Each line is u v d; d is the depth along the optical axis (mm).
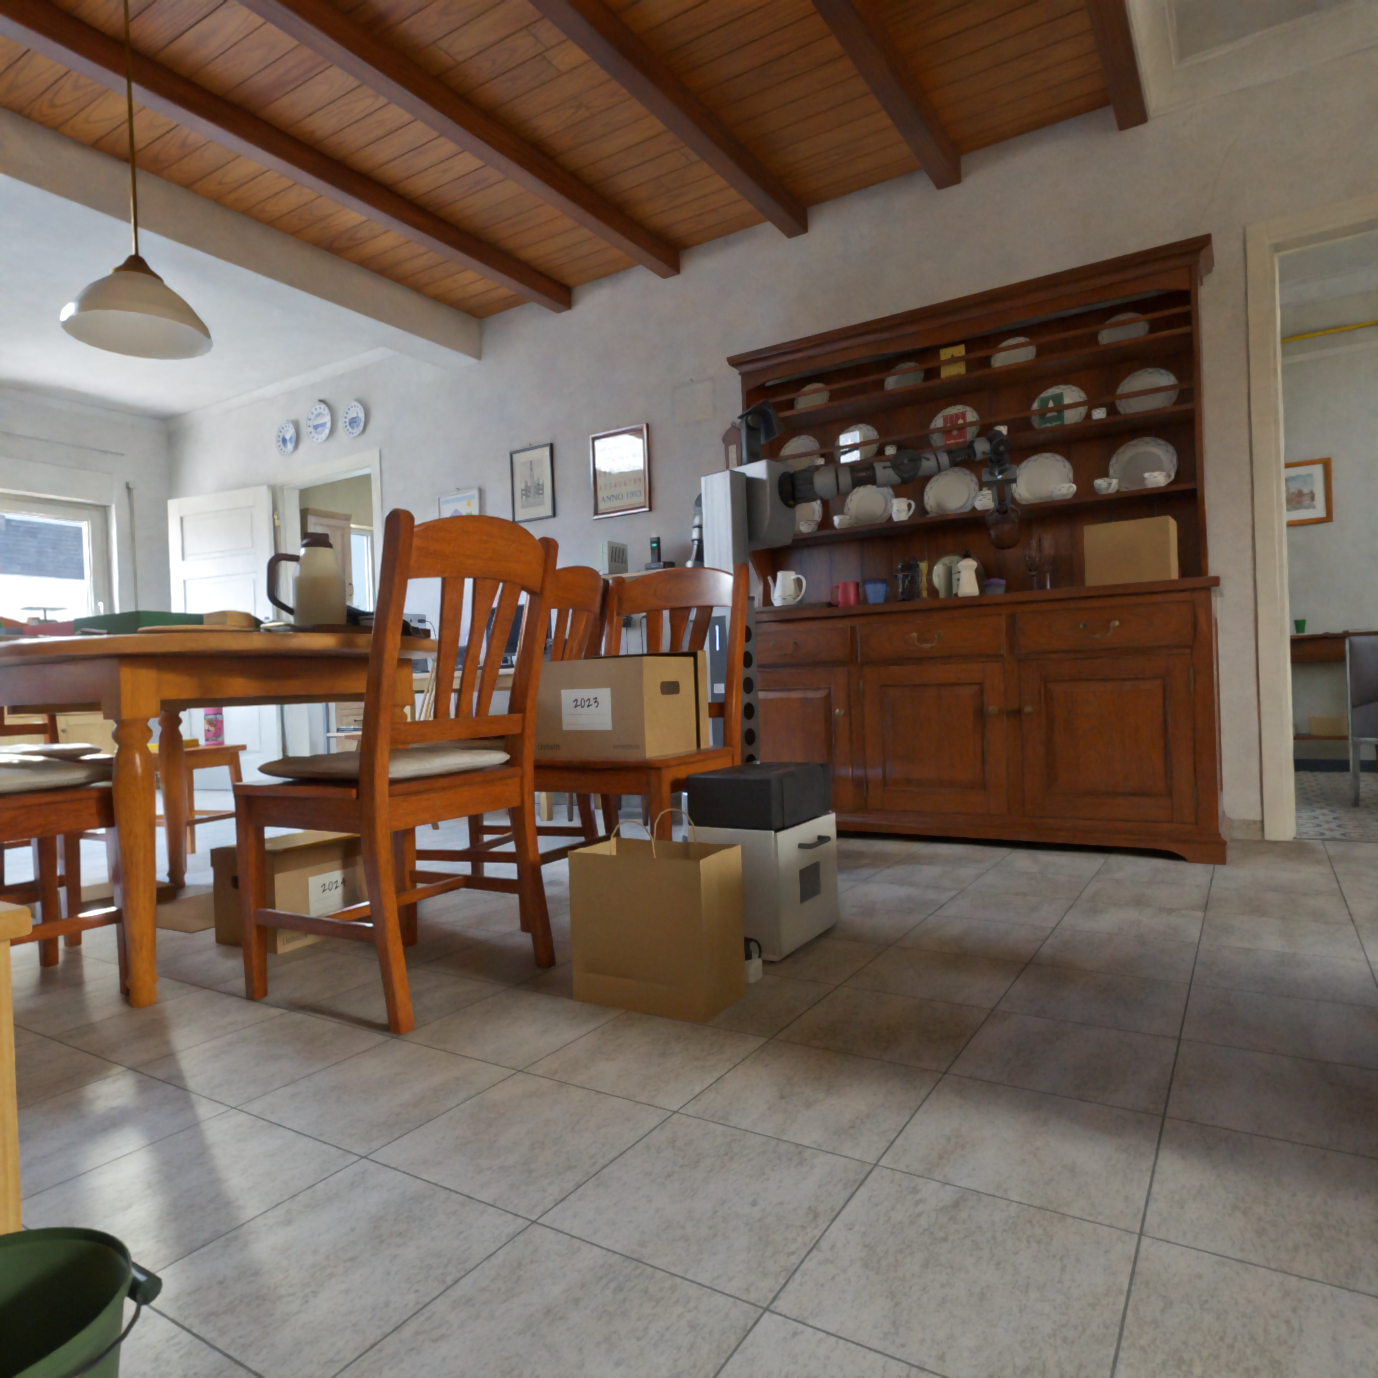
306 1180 1166
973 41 3014
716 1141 1227
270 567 1993
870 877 2814
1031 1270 939
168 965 2144
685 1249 995
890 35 2976
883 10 2860
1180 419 3195
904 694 3351
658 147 3544
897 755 3370
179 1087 1462
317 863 2303
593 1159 1192
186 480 6751
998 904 2429
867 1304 897
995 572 3618
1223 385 3214
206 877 3201
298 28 2695
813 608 3591
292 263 4121
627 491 4591
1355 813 3663
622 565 4522
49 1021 1791
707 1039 1580
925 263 3767
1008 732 3154
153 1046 1640
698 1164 1170
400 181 3719
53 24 2710
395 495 5533
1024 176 3550
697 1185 1121
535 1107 1346
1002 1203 1059
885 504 3829
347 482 8233
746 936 2012
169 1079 1494
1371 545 4951
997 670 3169
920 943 2101
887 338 3616
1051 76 3206
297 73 3050
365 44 2845
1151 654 2912
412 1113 1341
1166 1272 928
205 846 3888
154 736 6733
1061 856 3026
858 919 2329
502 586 1860
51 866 2161
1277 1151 1151
